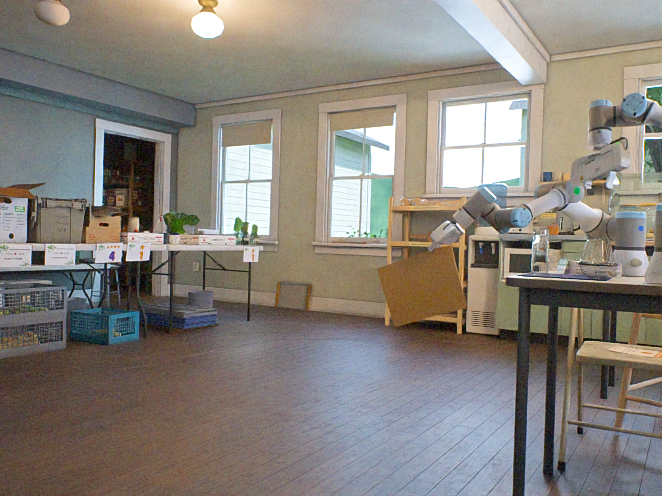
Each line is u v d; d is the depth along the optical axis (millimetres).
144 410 2704
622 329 4455
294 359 3941
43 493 1818
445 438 2437
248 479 1967
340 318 6062
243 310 6492
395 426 2576
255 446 2280
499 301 4949
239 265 7253
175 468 2043
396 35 4879
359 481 1977
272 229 6954
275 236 6929
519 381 1644
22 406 2712
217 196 7438
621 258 1880
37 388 3030
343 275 6448
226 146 7367
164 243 4918
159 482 1923
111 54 5621
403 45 5123
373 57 5483
